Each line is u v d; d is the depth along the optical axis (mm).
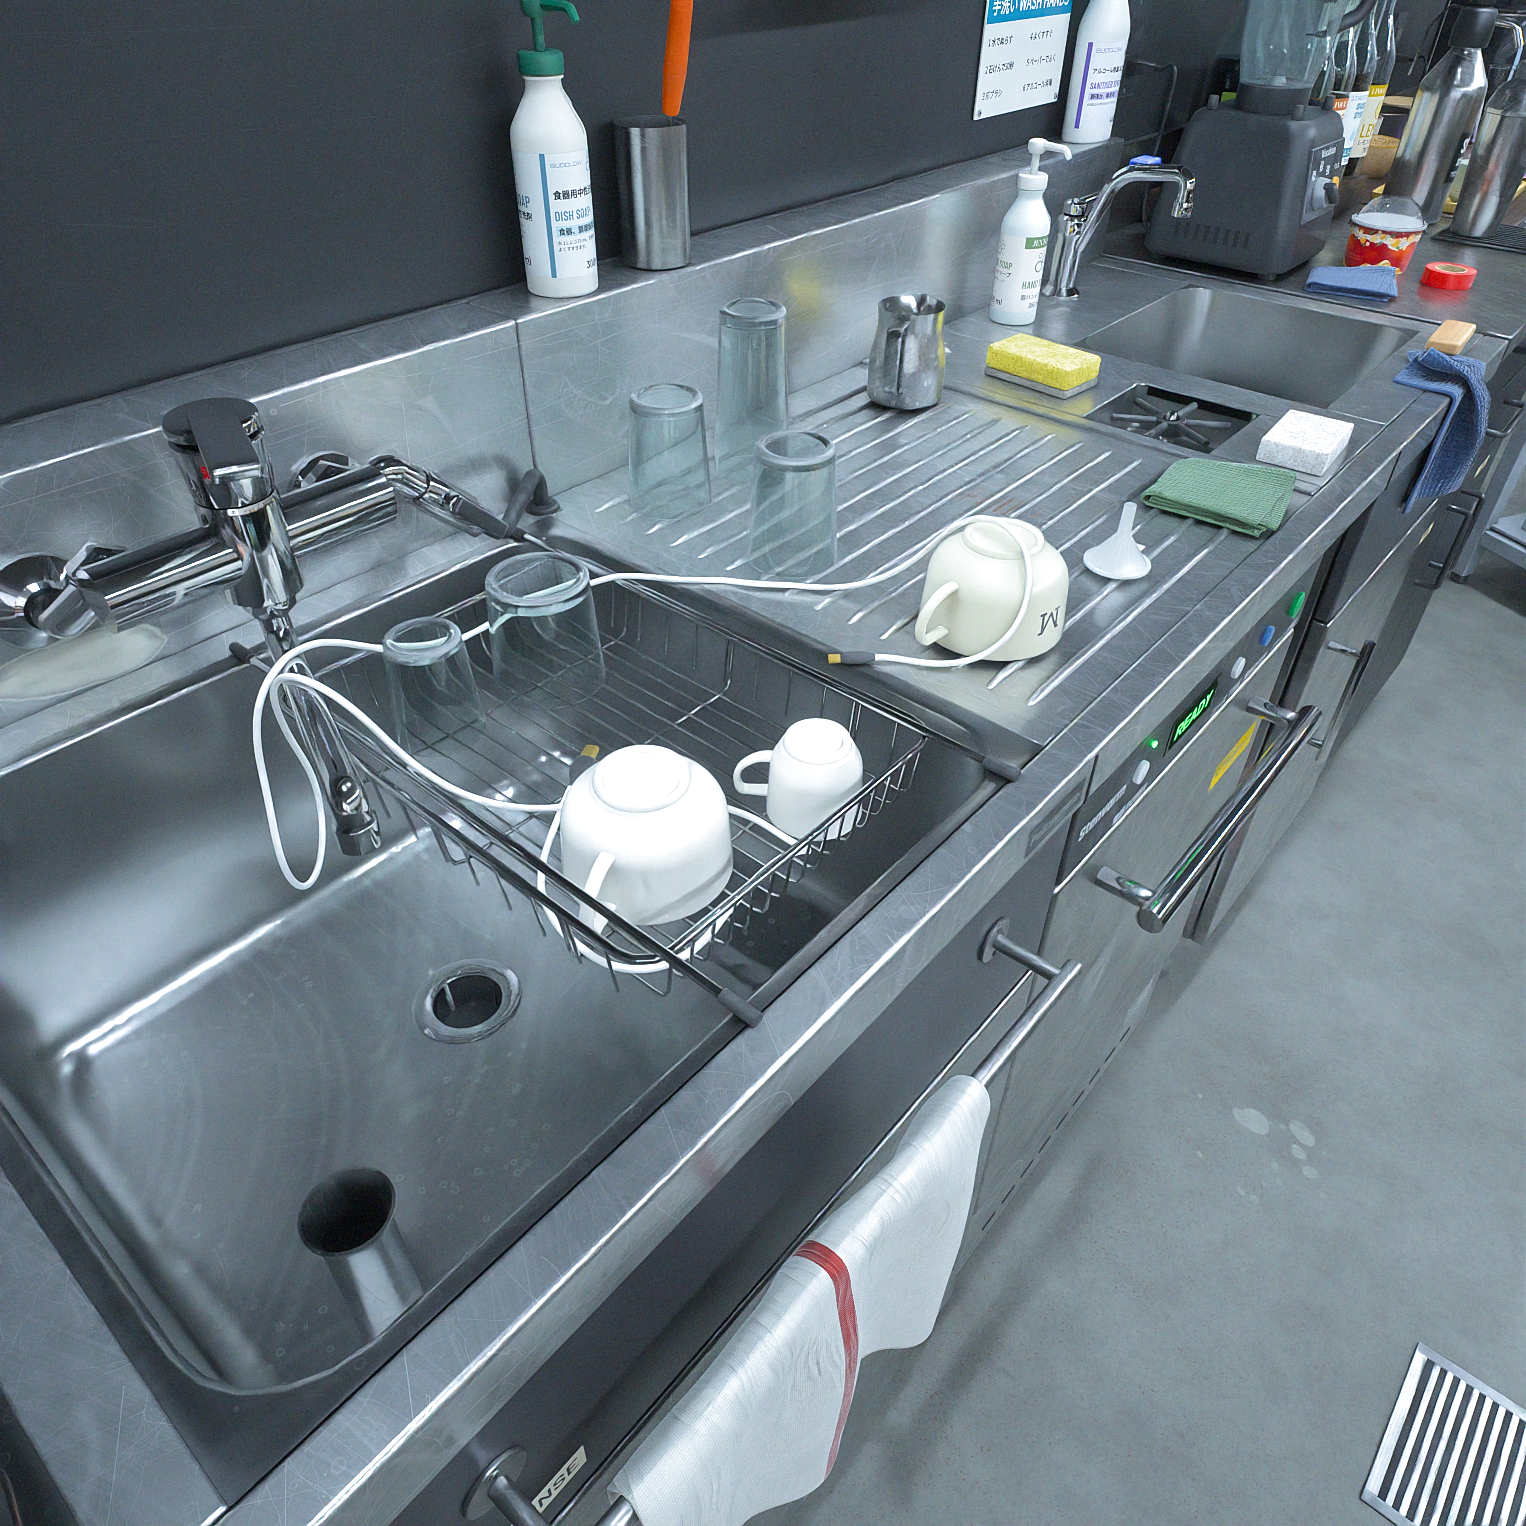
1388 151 1942
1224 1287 1267
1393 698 2185
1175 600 829
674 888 612
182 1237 663
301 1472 369
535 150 824
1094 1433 1147
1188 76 1685
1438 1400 1172
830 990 531
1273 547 888
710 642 833
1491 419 1626
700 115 993
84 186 659
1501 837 1870
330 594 815
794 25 1034
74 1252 427
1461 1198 1356
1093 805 742
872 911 572
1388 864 1815
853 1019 544
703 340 1018
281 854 676
